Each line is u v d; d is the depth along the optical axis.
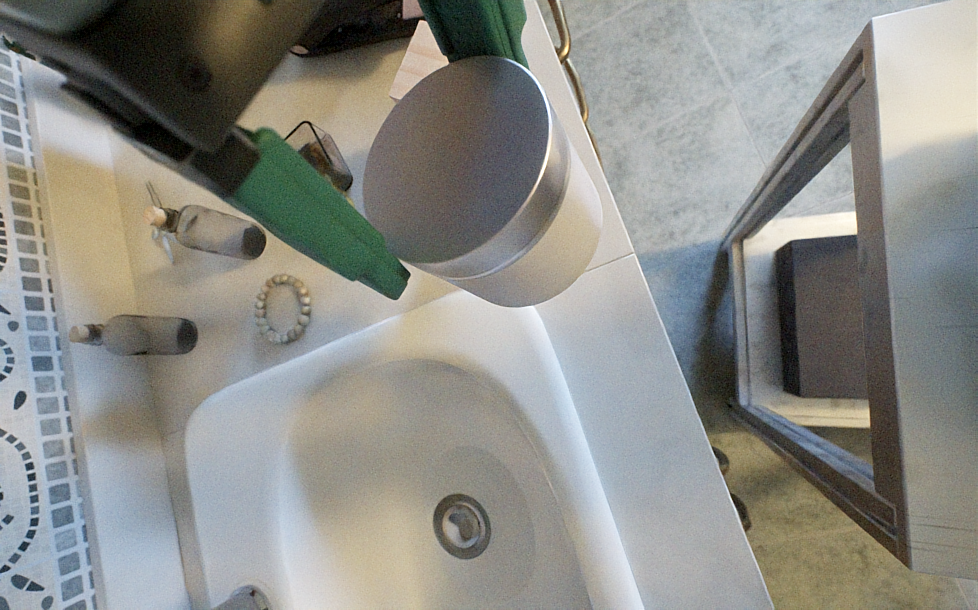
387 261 0.135
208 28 0.066
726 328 1.041
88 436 0.422
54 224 0.458
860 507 0.397
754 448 1.007
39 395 0.414
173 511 0.466
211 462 0.426
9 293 0.420
